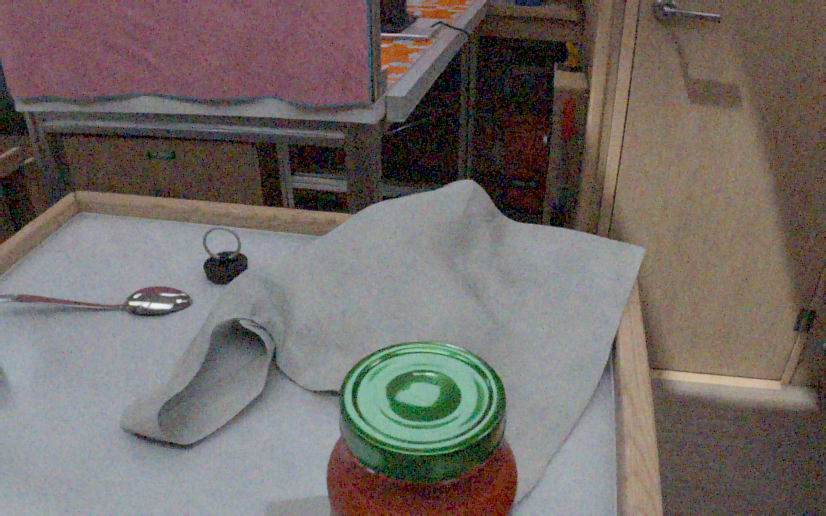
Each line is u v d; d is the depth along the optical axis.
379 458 0.205
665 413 1.644
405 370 0.236
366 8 0.869
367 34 0.889
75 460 0.387
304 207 2.686
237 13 0.913
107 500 0.361
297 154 2.594
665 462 1.497
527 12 2.093
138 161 2.512
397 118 1.019
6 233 1.413
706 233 1.535
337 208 2.676
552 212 1.814
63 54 0.994
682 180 1.480
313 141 1.026
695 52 1.319
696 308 1.651
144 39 0.980
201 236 0.645
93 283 0.570
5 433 0.402
